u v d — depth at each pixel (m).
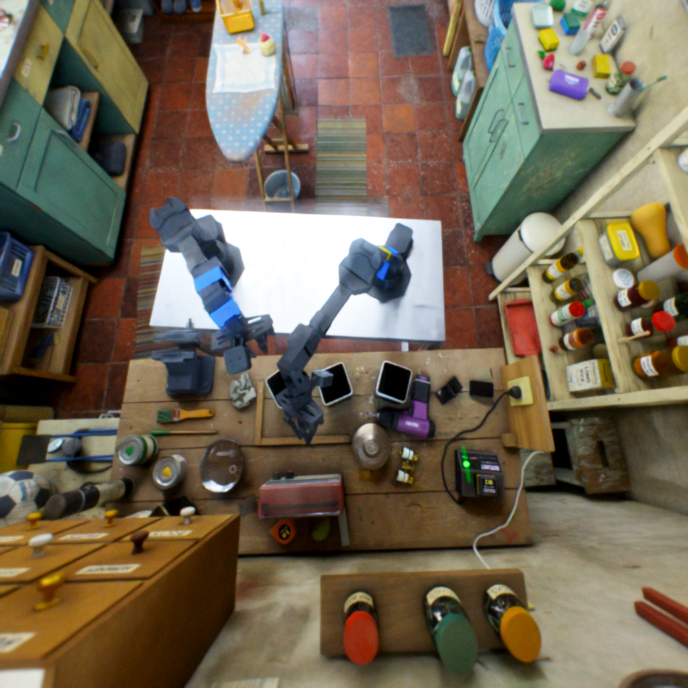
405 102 2.497
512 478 0.942
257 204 2.247
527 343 1.825
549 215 1.718
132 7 2.719
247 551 0.894
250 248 1.159
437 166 2.328
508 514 0.916
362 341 1.971
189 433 0.975
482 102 1.904
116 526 0.616
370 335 1.068
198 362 1.007
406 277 1.115
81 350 1.963
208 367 1.023
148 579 0.401
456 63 2.537
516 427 0.936
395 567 0.805
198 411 0.987
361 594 0.492
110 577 0.402
